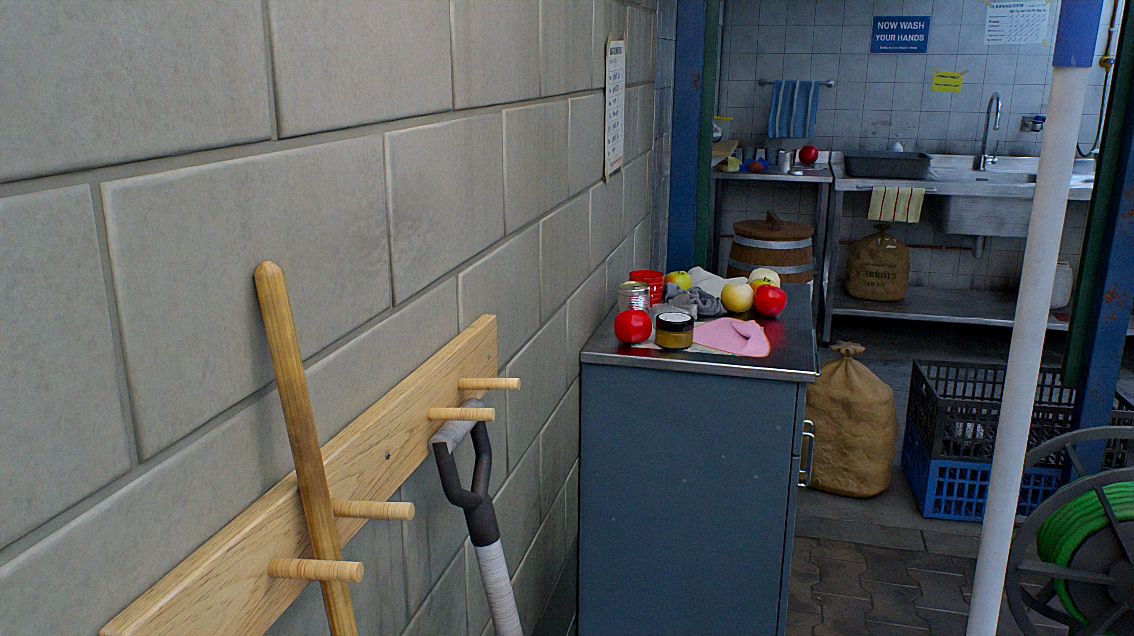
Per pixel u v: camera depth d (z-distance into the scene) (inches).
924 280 198.61
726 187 203.74
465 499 41.13
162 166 23.44
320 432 32.51
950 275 196.97
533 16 54.90
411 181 38.78
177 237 23.99
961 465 112.04
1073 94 25.44
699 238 111.06
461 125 44.25
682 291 87.46
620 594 80.60
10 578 19.45
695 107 103.78
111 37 21.15
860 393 116.01
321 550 29.40
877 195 169.01
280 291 27.41
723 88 198.05
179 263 24.15
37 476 20.01
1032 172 183.56
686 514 76.83
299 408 28.24
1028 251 27.09
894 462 131.15
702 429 74.35
